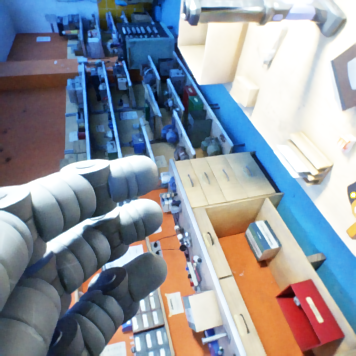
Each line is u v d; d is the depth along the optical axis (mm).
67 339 89
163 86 4449
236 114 2870
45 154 3191
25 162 3078
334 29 581
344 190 640
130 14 5989
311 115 705
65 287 91
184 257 2401
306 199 2004
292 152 726
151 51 4192
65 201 81
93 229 105
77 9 5647
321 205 721
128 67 4268
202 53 1220
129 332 1963
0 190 77
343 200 647
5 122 3561
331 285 1893
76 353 89
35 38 5554
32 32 5750
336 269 1823
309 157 674
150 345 1773
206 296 1656
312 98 692
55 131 3501
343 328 1604
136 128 3579
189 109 3531
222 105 3176
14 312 67
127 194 102
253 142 2618
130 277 116
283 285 2169
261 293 2227
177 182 2216
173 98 3508
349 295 1748
